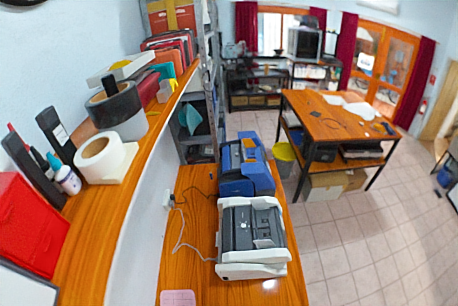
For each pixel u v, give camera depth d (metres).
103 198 0.200
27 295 0.054
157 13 0.683
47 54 0.227
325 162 1.553
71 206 0.186
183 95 1.046
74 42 0.311
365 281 1.107
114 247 0.168
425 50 1.572
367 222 1.568
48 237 0.119
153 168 0.867
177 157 1.288
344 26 2.581
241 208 0.685
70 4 0.238
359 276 1.162
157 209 0.863
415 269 0.986
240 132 1.009
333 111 1.590
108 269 0.145
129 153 0.249
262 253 0.535
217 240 0.704
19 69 0.157
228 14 2.752
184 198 1.095
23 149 0.117
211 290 0.681
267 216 0.677
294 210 1.812
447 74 1.466
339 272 1.242
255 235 0.582
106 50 0.474
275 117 3.281
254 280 0.711
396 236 1.349
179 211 1.023
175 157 1.241
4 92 0.132
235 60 2.882
